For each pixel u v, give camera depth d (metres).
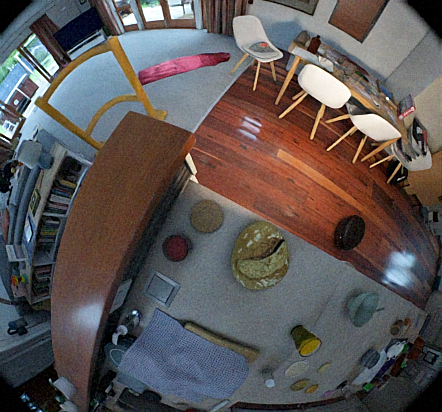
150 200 0.285
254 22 0.964
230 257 0.481
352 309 0.373
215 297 0.463
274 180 1.441
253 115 1.544
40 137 0.930
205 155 1.479
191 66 1.678
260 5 1.053
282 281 0.468
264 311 0.453
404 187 1.409
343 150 1.492
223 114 1.546
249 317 0.451
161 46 1.820
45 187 0.756
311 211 1.398
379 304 0.428
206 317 0.453
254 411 0.943
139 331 0.440
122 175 0.292
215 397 0.288
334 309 0.443
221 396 0.283
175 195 0.480
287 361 0.412
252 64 1.637
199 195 0.509
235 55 1.725
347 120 1.562
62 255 0.267
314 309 0.448
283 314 0.450
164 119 1.548
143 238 0.398
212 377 0.323
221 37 1.834
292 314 0.448
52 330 0.225
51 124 1.653
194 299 0.462
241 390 0.388
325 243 1.352
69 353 0.215
